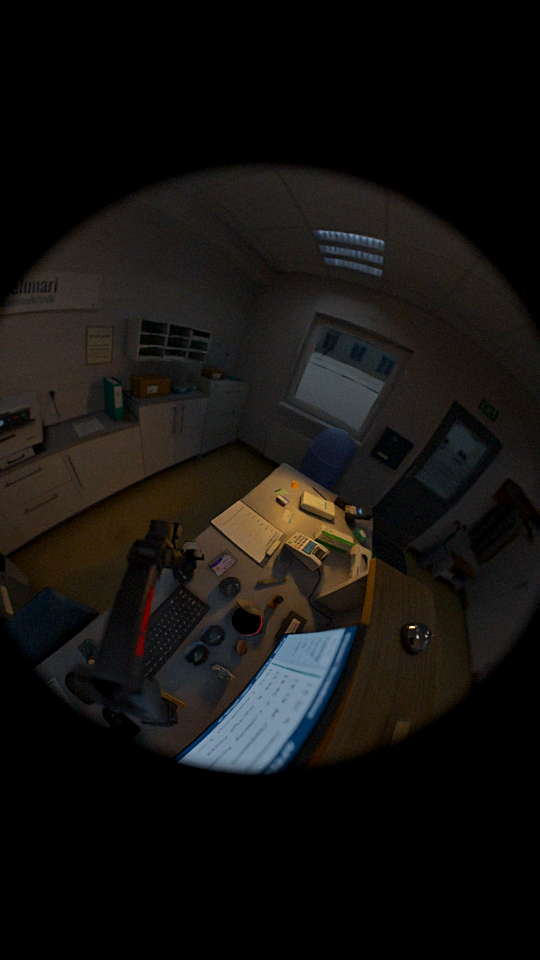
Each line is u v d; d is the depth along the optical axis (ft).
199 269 3.183
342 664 0.437
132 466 4.363
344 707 0.341
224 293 4.513
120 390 3.212
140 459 4.523
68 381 2.468
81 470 2.906
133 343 3.014
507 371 1.984
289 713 0.311
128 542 3.544
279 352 6.274
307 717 0.251
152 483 5.359
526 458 2.242
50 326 1.361
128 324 2.877
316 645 0.706
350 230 1.474
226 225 2.027
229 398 6.727
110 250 1.177
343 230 1.552
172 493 5.366
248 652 1.206
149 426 4.244
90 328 2.200
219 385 5.791
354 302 4.059
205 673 0.917
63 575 2.049
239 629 1.326
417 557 6.189
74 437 2.576
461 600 4.158
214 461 7.465
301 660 0.665
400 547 6.498
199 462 7.084
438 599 4.252
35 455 1.761
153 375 4.187
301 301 4.882
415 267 1.621
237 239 2.602
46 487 2.142
